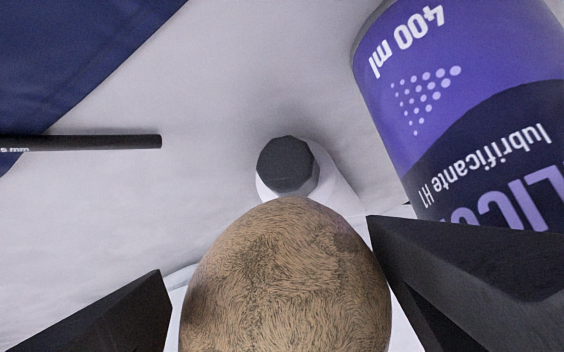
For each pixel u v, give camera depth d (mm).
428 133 139
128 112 168
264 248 80
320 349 72
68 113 160
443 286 63
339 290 78
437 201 138
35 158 177
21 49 130
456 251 62
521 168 121
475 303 54
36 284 297
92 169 196
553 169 118
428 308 78
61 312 369
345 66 182
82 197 214
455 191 132
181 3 131
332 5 150
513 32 135
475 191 127
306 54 168
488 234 66
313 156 186
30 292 307
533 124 123
